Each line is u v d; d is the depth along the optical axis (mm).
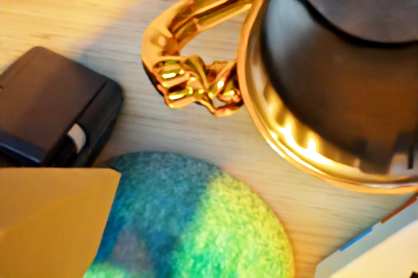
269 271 355
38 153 297
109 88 354
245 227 356
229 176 376
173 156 377
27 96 321
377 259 357
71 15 353
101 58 363
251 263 344
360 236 375
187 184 359
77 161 320
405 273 357
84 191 59
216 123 366
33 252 50
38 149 298
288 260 384
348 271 367
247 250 347
